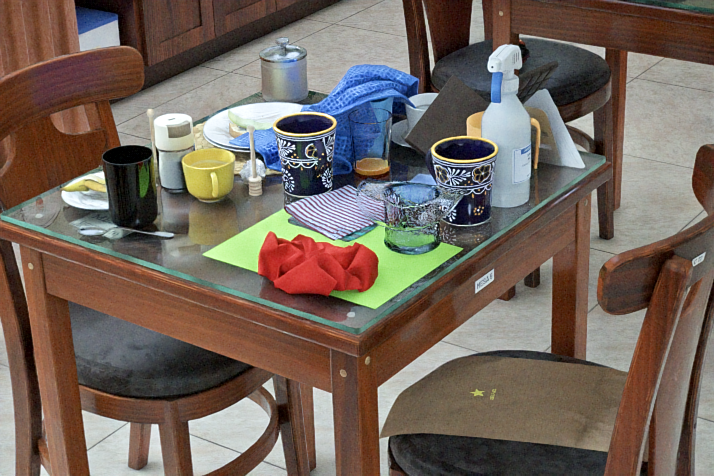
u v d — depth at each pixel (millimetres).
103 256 2203
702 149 2255
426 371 3415
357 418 2045
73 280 2304
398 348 2091
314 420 3250
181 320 2191
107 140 2770
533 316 3625
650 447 2172
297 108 2600
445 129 2425
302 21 5728
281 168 2353
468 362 2467
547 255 2392
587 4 3248
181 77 5216
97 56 2720
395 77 2463
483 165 2184
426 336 2146
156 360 2510
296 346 2069
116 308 2268
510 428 2283
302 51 2701
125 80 2749
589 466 2196
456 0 3874
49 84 2676
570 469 2191
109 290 2262
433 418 2319
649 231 4017
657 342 1992
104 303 2280
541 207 2300
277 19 5636
